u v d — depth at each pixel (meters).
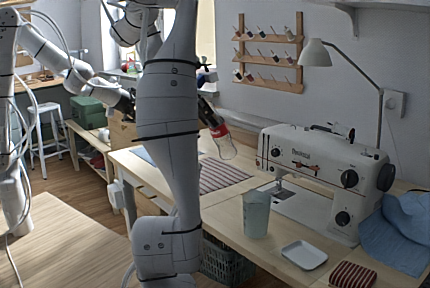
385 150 1.087
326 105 1.256
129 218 1.440
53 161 3.288
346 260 0.675
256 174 1.139
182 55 0.461
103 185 2.751
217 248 1.500
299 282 0.626
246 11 1.464
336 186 0.755
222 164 1.228
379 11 0.969
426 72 0.893
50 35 3.227
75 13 3.333
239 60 1.517
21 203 0.960
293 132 0.889
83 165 3.178
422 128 0.950
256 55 1.488
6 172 0.943
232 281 1.551
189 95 0.469
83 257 0.894
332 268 0.655
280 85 1.376
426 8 0.722
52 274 0.806
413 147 0.992
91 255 0.906
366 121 1.127
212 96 1.734
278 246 0.750
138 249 0.466
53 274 0.806
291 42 1.256
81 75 0.964
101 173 2.582
